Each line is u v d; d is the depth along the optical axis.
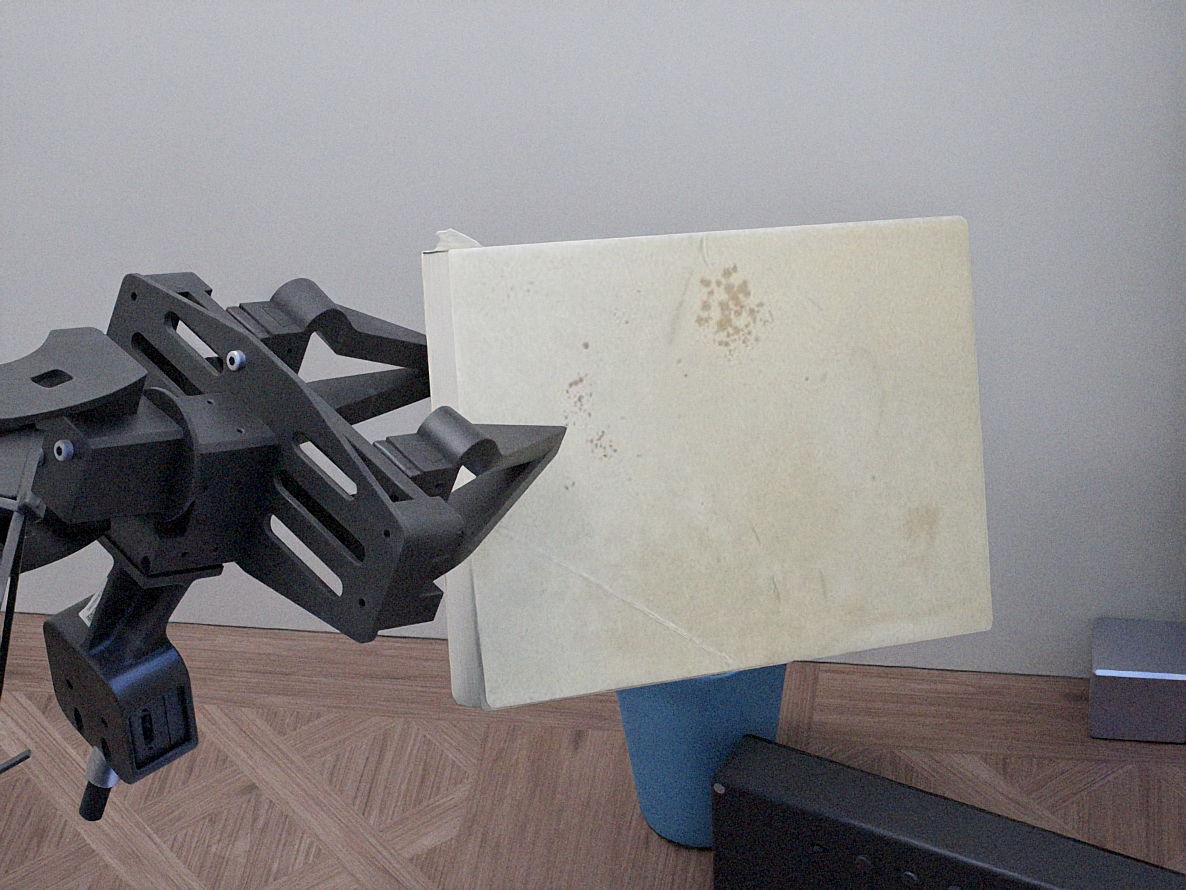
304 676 1.313
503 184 1.190
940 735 1.267
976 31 1.123
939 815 1.119
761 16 1.132
